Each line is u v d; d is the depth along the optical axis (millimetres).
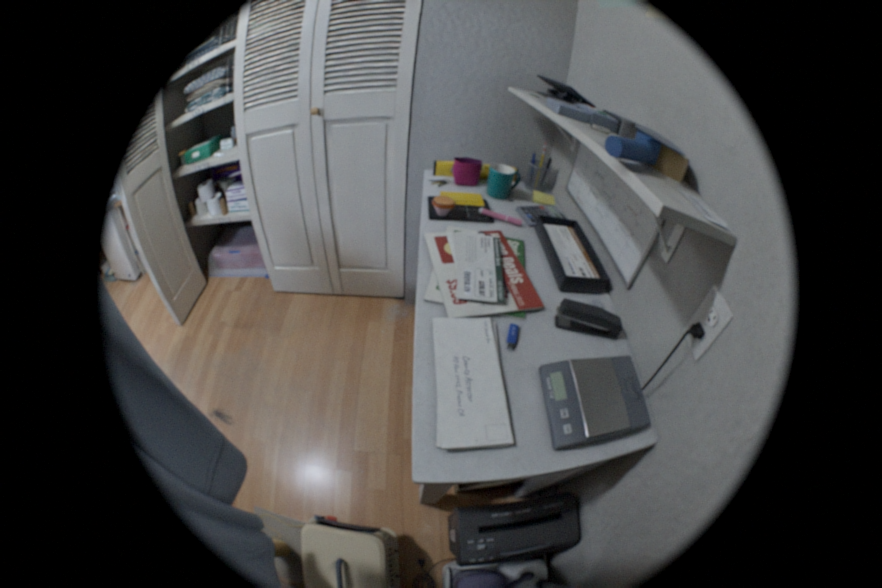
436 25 658
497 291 613
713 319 325
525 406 467
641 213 530
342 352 1338
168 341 1141
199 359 1137
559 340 570
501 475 382
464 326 554
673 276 444
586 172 760
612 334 576
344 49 713
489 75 807
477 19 640
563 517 579
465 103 887
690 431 330
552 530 552
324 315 1471
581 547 520
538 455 406
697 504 227
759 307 217
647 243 517
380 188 1153
